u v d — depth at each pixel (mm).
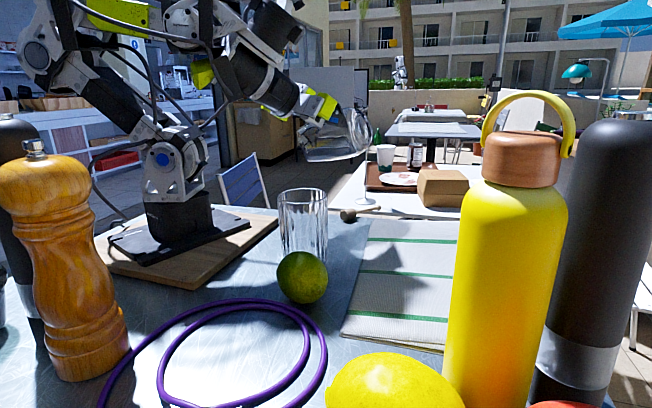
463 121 3839
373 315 371
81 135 4084
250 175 1657
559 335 241
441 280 433
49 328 291
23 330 367
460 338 239
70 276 280
